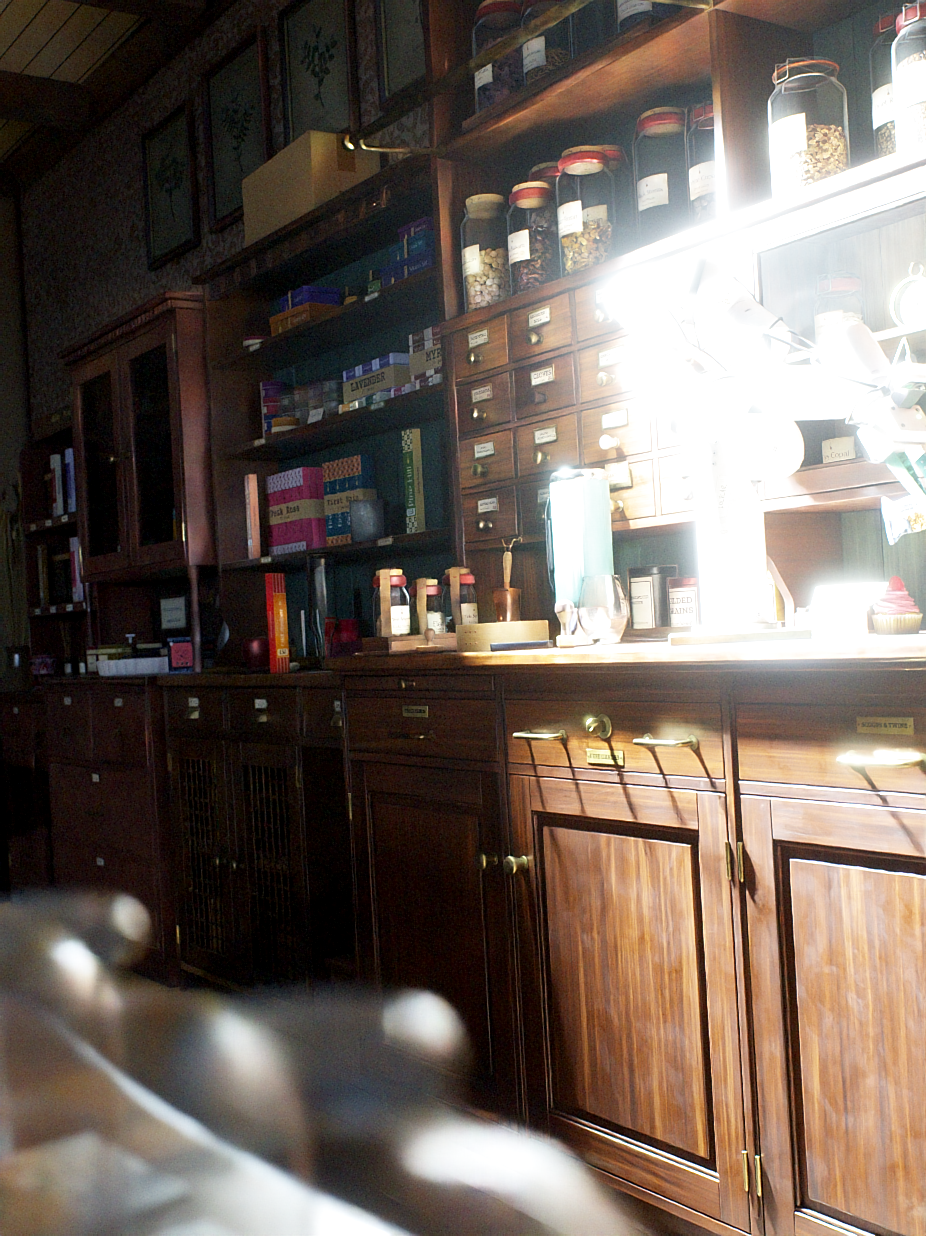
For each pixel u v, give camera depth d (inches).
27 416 234.50
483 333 113.36
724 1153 78.05
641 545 111.90
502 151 115.91
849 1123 70.93
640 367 86.88
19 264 234.69
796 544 92.99
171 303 158.07
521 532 110.39
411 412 131.83
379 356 143.14
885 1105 69.04
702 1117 79.59
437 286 125.36
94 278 208.65
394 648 104.37
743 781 75.90
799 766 72.46
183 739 150.25
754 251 89.49
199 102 177.14
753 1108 76.10
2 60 191.54
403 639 105.01
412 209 134.36
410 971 104.33
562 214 104.12
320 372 153.14
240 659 158.61
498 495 112.63
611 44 101.70
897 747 67.39
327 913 129.70
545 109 106.99
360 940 109.84
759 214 88.12
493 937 95.23
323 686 124.83
